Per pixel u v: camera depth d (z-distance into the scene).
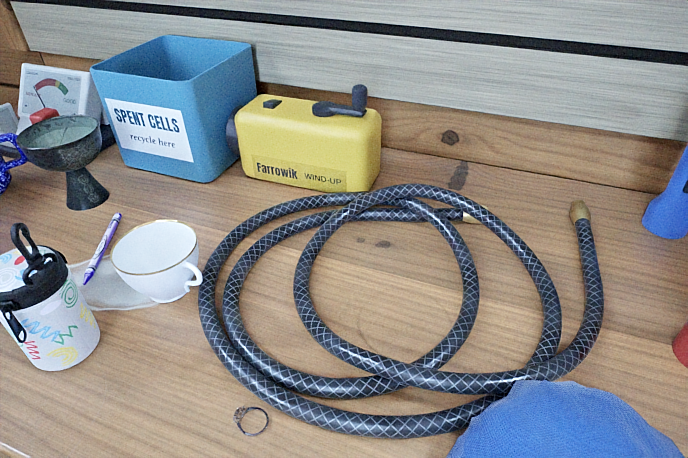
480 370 0.330
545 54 0.442
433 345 0.347
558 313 0.353
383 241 0.442
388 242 0.441
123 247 0.378
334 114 0.471
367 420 0.287
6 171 0.505
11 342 0.355
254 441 0.292
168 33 0.586
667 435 0.290
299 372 0.316
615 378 0.322
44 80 0.598
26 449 0.289
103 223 0.472
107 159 0.574
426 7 0.456
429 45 0.477
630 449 0.237
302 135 0.465
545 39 0.446
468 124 0.533
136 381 0.327
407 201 0.451
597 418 0.250
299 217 0.474
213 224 0.468
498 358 0.337
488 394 0.303
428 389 0.296
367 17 0.483
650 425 0.269
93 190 0.491
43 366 0.328
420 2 0.456
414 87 0.509
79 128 0.490
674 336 0.349
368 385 0.307
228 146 0.516
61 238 0.454
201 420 0.304
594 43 0.422
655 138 0.468
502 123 0.518
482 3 0.436
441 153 0.568
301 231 0.453
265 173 0.513
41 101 0.600
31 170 0.557
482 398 0.299
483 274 0.405
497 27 0.443
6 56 0.755
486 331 0.357
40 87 0.601
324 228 0.429
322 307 0.379
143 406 0.312
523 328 0.358
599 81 0.438
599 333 0.353
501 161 0.545
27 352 0.319
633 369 0.328
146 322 0.369
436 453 0.284
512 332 0.355
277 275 0.409
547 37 0.433
